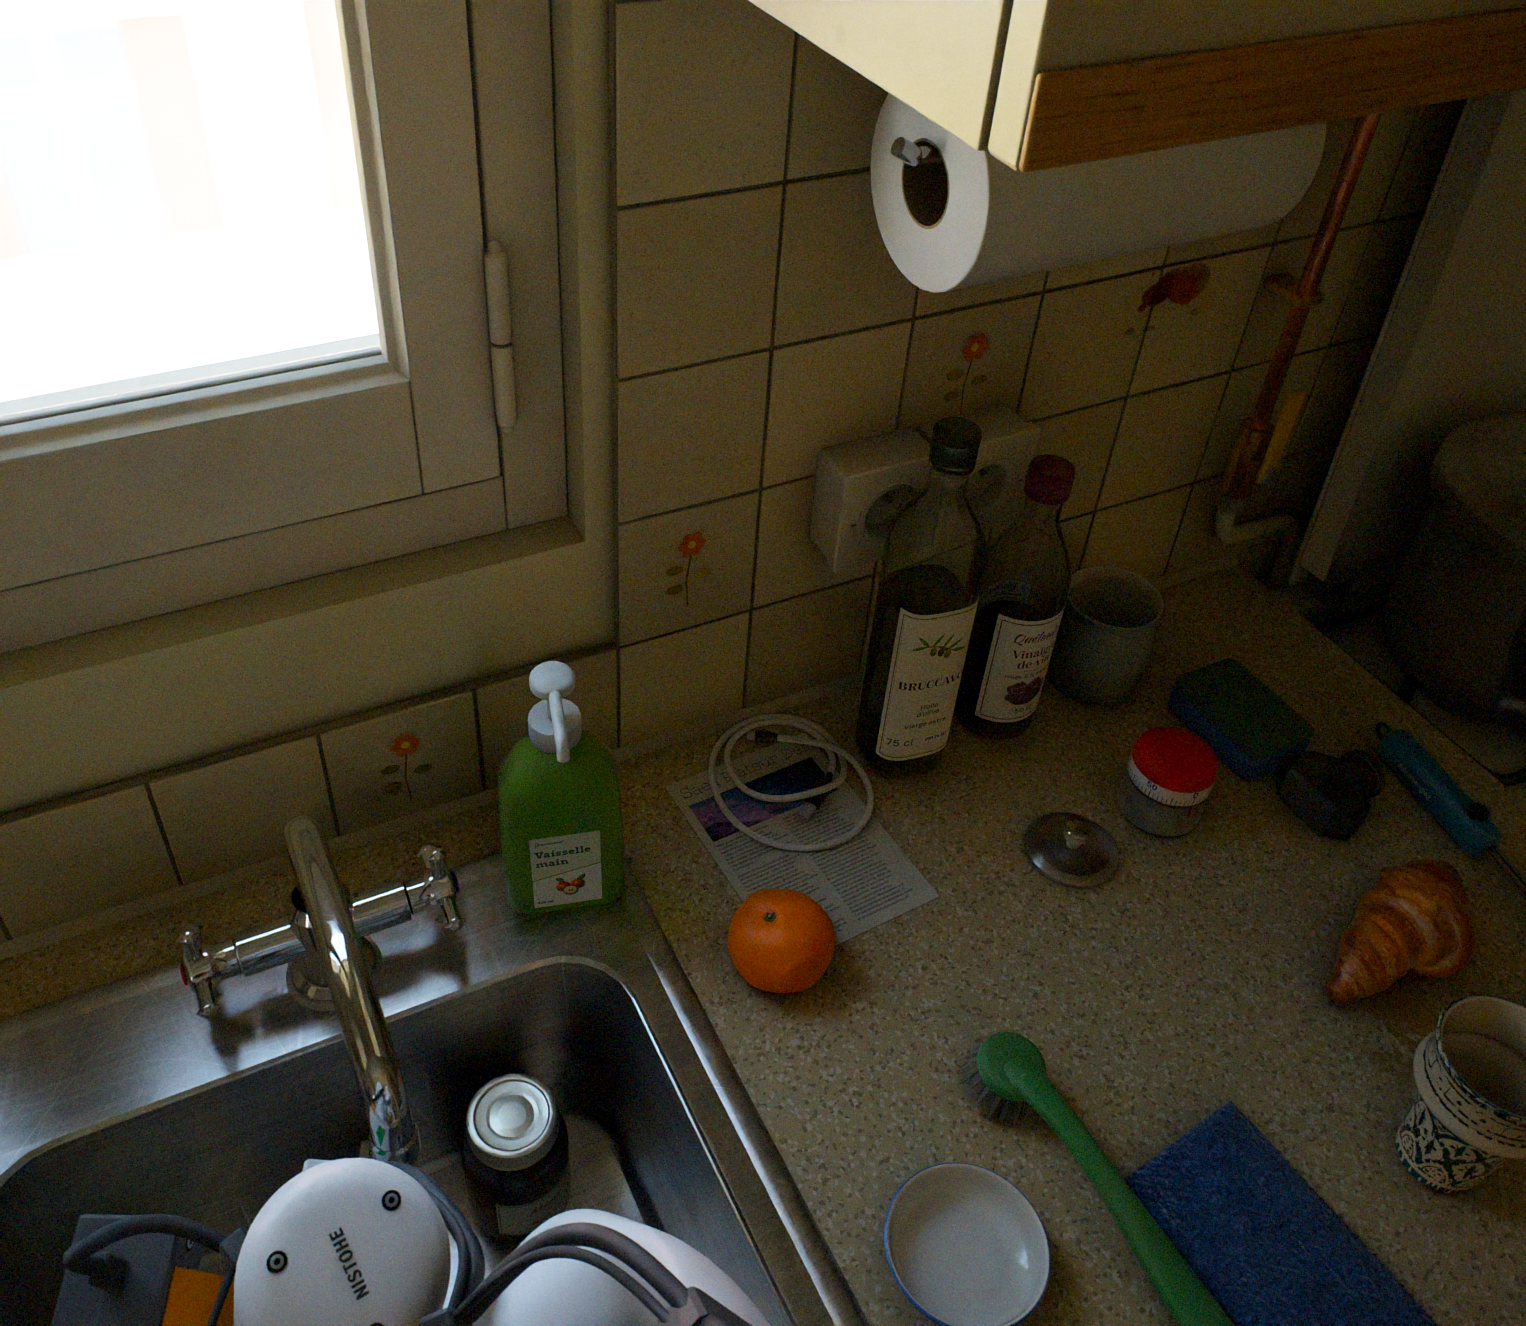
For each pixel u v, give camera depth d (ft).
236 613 2.683
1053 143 1.429
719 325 2.669
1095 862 3.102
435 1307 1.512
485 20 2.243
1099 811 3.257
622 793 3.235
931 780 3.311
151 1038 2.677
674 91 2.321
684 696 3.310
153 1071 2.623
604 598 3.041
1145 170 2.211
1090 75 1.396
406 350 2.536
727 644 3.263
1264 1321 2.324
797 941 2.740
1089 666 3.441
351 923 2.199
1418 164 3.322
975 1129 2.612
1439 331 3.496
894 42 1.583
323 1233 1.499
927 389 3.037
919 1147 2.579
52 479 2.376
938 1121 2.622
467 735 3.054
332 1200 1.521
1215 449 3.673
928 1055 2.731
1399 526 3.982
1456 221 3.143
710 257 2.562
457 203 2.400
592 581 2.992
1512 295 3.550
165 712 2.691
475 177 2.385
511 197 2.456
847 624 3.422
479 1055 2.931
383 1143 2.049
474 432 2.711
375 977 2.800
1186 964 2.927
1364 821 3.269
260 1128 2.742
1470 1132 2.361
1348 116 1.606
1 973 2.784
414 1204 1.549
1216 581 3.970
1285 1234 2.447
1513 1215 2.526
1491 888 3.126
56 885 2.786
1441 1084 2.391
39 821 2.667
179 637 2.622
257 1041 2.682
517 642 3.004
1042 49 1.365
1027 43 1.378
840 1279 2.372
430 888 2.759
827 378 2.883
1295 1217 2.473
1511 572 3.320
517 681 3.020
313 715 2.868
